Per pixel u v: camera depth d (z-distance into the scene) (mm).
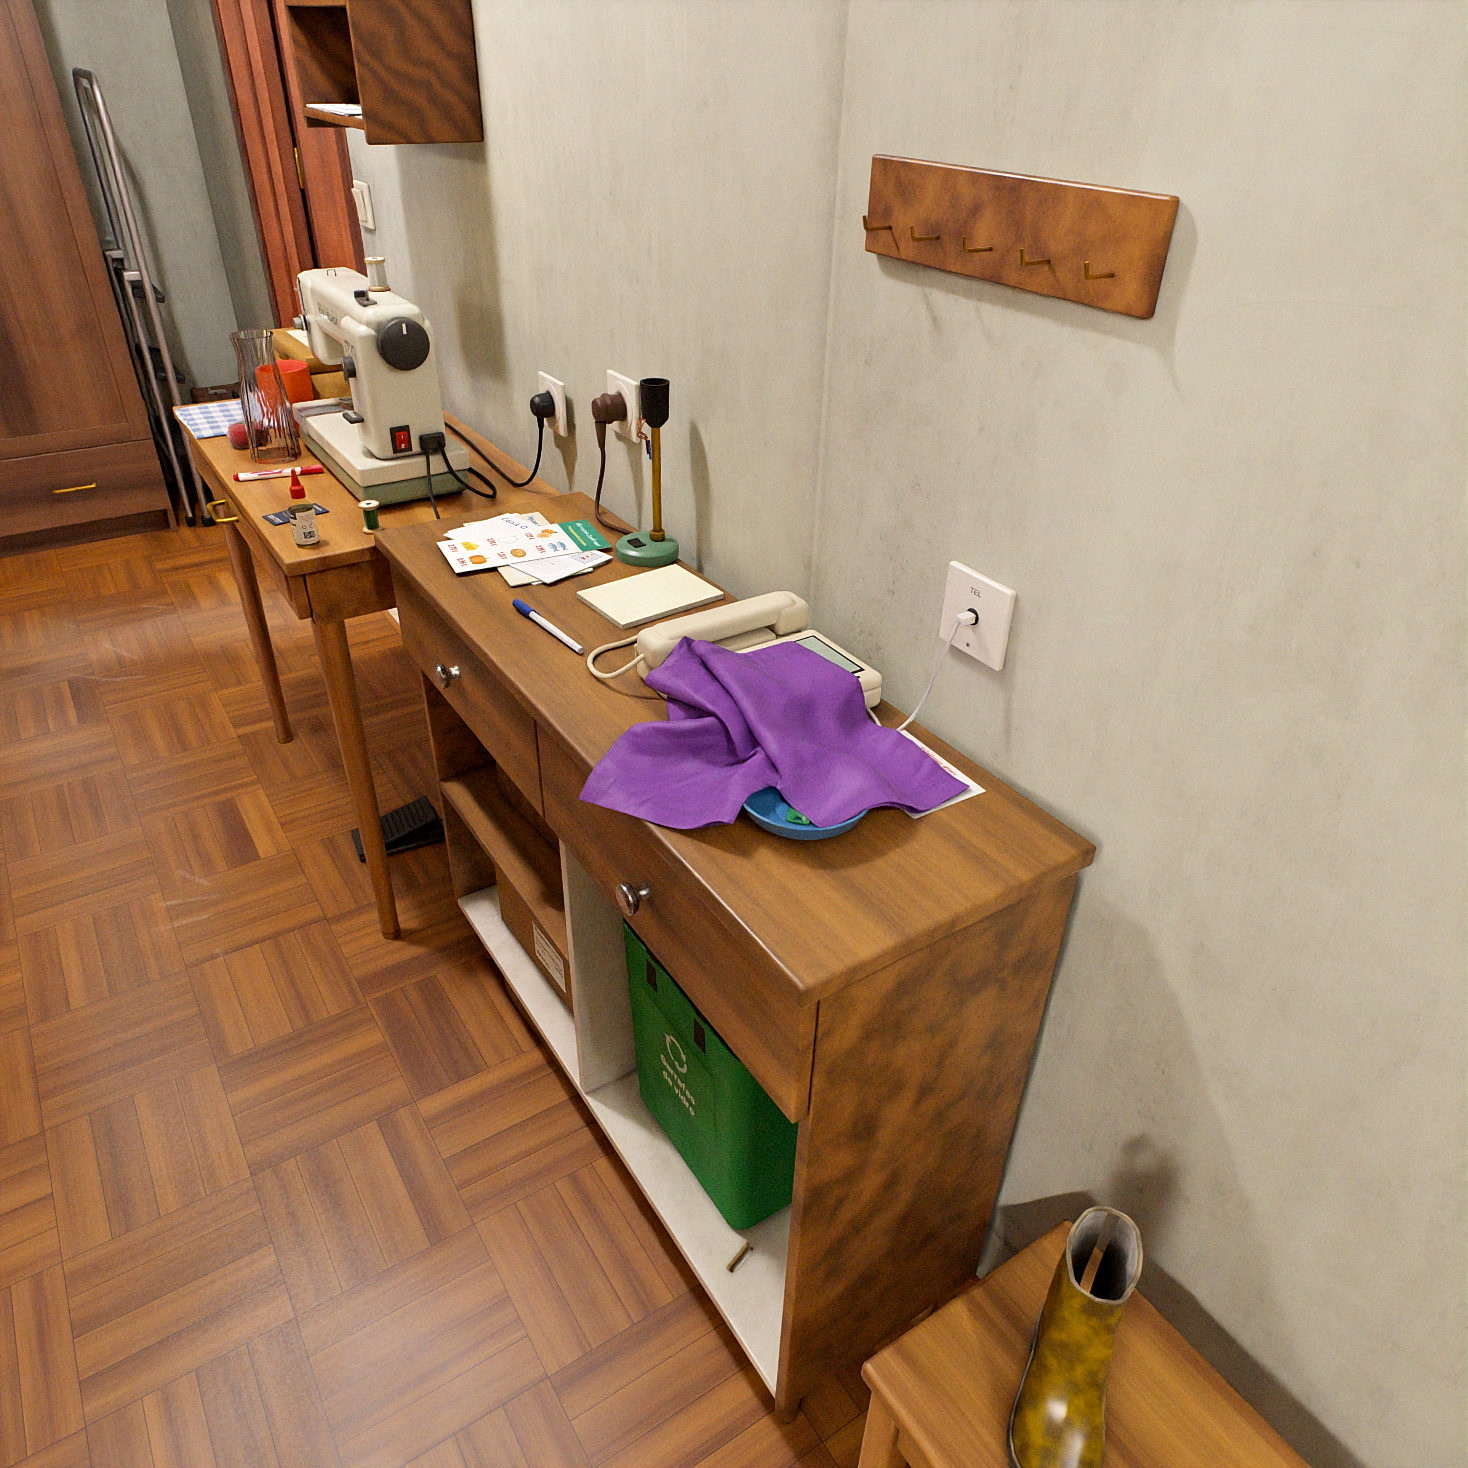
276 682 2390
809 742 1028
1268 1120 901
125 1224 1477
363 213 2176
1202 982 919
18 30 2703
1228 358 741
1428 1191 794
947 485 1007
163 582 3163
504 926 1788
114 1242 1455
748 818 960
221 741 2472
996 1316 971
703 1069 1239
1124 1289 873
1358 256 653
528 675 1164
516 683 1150
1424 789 712
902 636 1127
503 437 1918
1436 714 691
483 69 1571
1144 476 824
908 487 1054
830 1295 1105
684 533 1460
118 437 3243
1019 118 827
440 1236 1472
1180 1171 1006
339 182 3003
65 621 2946
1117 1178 1085
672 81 1190
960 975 936
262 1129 1608
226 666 2759
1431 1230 801
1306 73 648
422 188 1905
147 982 1848
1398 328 646
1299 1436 975
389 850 2135
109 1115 1623
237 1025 1773
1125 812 937
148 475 3336
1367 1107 817
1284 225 684
